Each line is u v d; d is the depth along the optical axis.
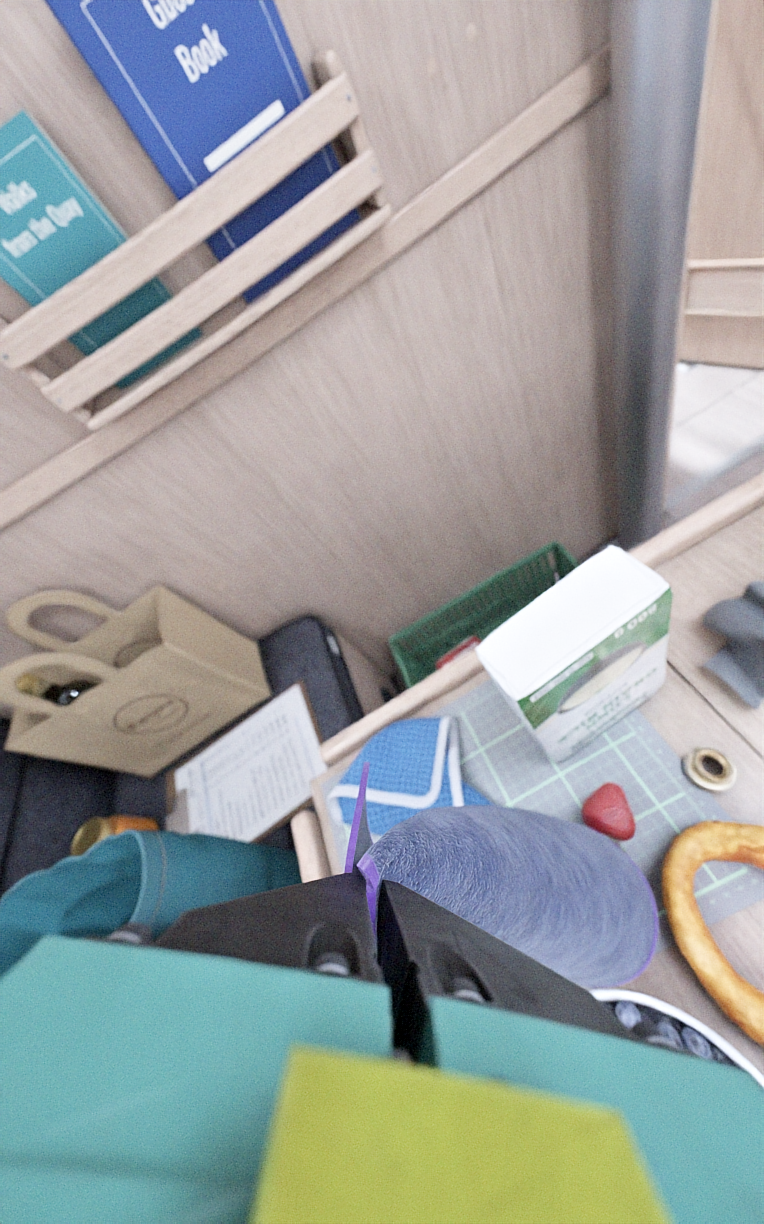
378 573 1.020
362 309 0.642
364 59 0.495
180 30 0.417
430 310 0.678
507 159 0.588
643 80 0.517
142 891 0.408
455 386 0.775
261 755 0.834
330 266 0.590
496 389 0.810
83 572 0.758
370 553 0.967
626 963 0.254
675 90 0.520
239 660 0.899
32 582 0.739
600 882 0.236
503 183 0.610
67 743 0.780
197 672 0.790
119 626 0.822
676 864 0.308
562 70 0.562
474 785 0.410
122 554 0.760
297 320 0.614
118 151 0.475
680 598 0.423
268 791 0.791
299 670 0.904
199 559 0.819
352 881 0.113
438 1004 0.060
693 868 0.309
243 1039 0.051
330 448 0.765
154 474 0.690
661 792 0.355
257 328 0.604
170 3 0.407
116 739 0.822
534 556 1.088
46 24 0.418
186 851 0.463
